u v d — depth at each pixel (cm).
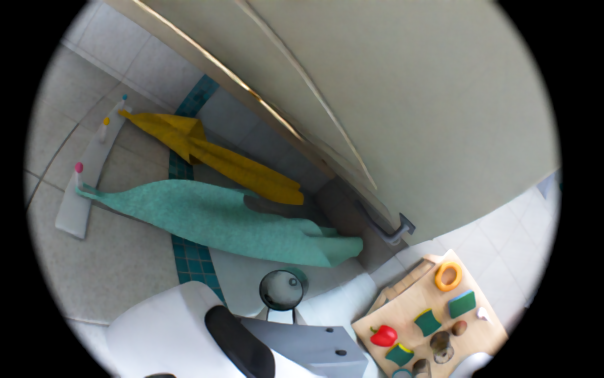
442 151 6.0
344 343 9.1
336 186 158.6
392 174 15.8
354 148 19.5
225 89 73.4
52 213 10.4
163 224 26.4
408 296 45.0
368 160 19.6
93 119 27.2
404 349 35.3
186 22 22.6
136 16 32.3
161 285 22.1
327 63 8.1
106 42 31.5
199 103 72.6
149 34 41.3
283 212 89.2
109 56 36.2
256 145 103.6
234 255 42.8
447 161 6.2
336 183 159.6
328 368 6.5
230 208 40.4
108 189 24.2
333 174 158.6
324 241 74.3
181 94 65.5
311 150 127.4
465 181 5.7
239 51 19.8
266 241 42.4
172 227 27.4
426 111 5.2
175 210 28.1
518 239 55.6
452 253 42.0
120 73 43.9
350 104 10.7
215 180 62.1
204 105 74.4
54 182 12.5
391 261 112.5
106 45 32.3
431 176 8.7
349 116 12.7
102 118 30.6
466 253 81.9
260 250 41.9
